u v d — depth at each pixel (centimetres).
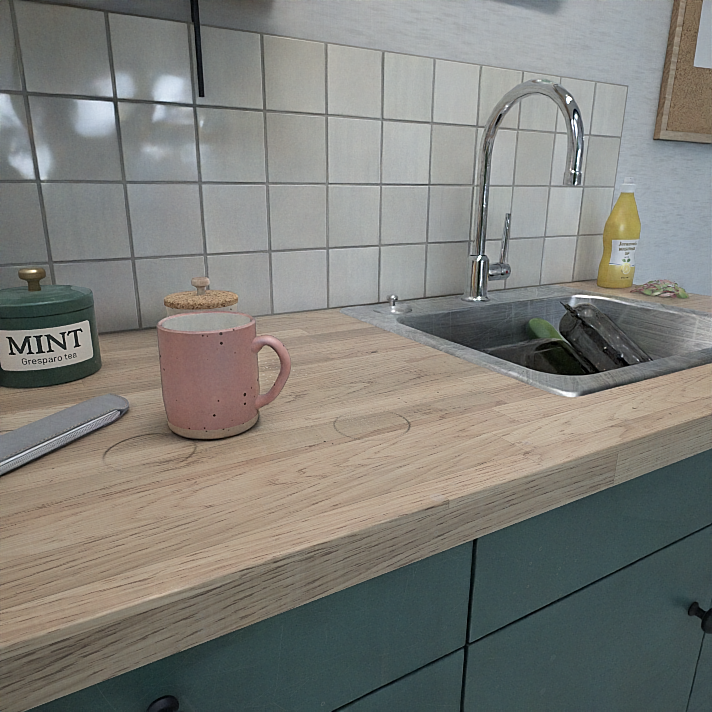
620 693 67.2
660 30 121.4
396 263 101.6
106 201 75.7
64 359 59.0
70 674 27.4
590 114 116.1
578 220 122.4
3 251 71.5
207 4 76.6
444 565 45.3
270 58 81.7
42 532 33.9
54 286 63.6
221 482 39.7
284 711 40.6
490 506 40.0
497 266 104.0
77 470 41.3
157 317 83.1
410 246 102.3
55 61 69.1
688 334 94.3
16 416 51.1
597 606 59.2
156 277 81.6
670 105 126.4
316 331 82.1
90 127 72.7
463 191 105.0
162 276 81.9
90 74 71.2
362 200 94.9
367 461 42.9
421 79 94.6
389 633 44.1
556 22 106.9
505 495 40.5
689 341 94.2
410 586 43.9
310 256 92.8
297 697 40.9
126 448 44.9
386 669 45.0
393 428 48.9
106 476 40.5
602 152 120.7
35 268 60.0
